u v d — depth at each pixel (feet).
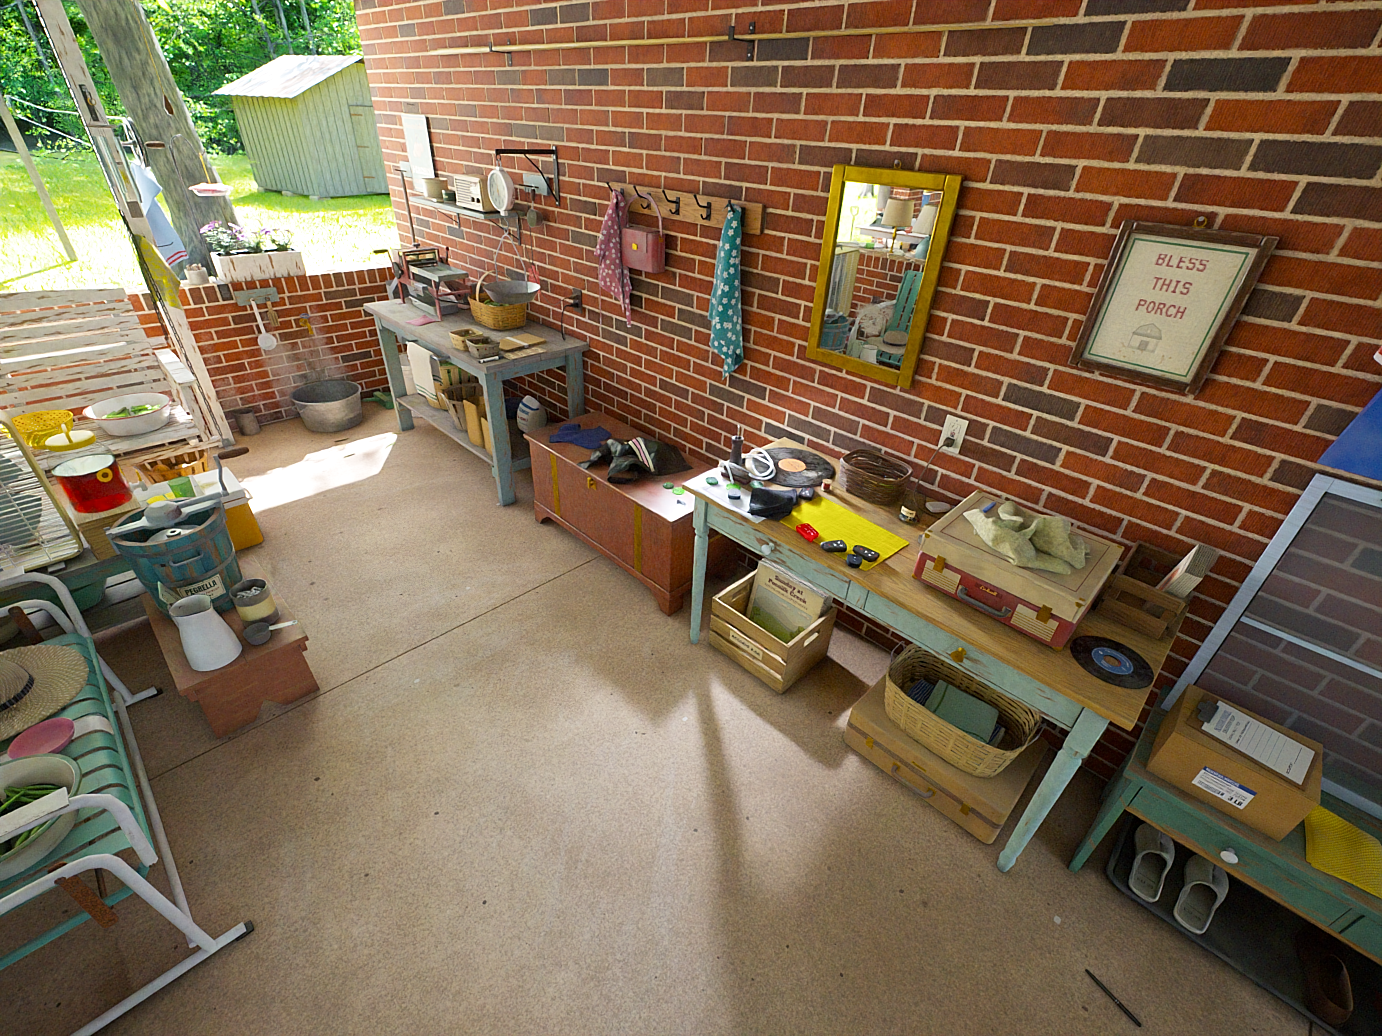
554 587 9.145
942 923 5.493
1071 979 5.171
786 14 6.226
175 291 10.690
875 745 6.707
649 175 8.244
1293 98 4.097
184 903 5.124
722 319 7.771
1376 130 3.899
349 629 8.227
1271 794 4.551
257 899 5.407
